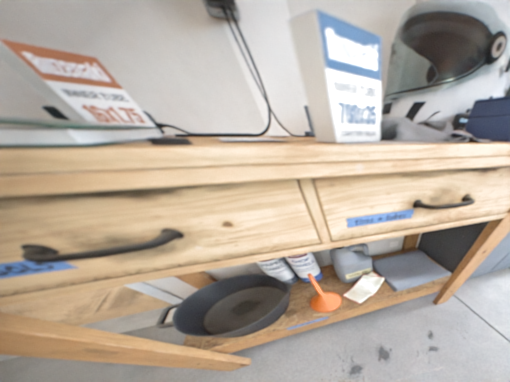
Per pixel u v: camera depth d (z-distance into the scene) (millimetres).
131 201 190
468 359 802
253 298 767
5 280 209
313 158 196
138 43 321
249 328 580
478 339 880
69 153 137
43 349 313
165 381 720
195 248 256
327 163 205
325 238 327
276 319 666
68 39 298
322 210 280
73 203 176
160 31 319
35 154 132
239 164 178
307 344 850
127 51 324
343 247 685
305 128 497
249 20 339
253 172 187
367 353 819
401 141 259
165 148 152
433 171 288
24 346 294
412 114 401
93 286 251
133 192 184
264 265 679
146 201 194
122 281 260
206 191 205
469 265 699
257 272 884
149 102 376
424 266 958
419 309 1024
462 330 919
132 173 157
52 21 284
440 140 273
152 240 206
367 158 215
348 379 733
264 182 218
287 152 183
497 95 393
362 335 891
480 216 442
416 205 330
